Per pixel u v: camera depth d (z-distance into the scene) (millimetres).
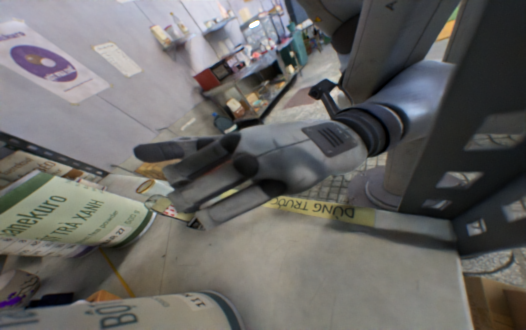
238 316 126
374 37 126
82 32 1310
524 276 568
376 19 117
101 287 220
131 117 1602
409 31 118
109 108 1467
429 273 102
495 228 77
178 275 181
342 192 1095
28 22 1112
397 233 124
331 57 3441
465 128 55
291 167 91
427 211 120
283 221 173
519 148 56
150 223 278
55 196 196
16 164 599
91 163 1397
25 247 238
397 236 123
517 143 54
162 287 179
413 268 107
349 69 167
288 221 171
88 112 1364
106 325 74
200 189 96
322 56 3808
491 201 81
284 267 141
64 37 1239
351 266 121
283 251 151
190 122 2090
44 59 1171
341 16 358
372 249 123
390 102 129
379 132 121
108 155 1481
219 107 2355
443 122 55
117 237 245
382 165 1112
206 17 2180
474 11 277
